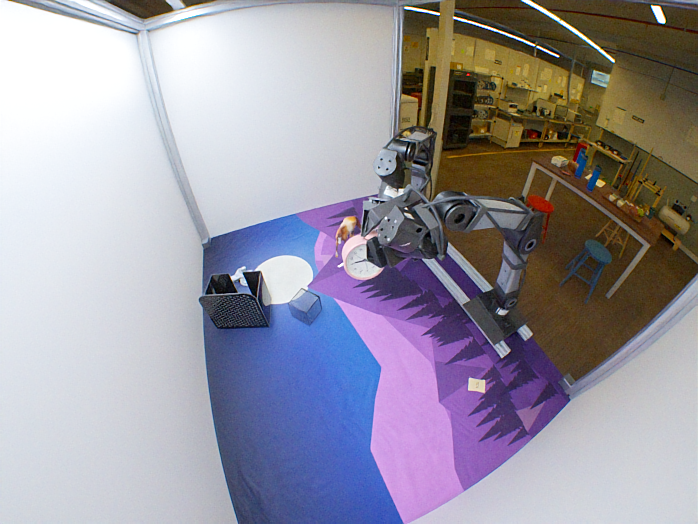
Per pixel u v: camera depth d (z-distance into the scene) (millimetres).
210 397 667
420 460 547
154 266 592
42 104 190
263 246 1172
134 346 393
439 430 603
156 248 631
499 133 4483
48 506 87
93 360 262
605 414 293
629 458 140
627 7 1157
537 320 1691
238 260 1107
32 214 189
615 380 391
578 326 1602
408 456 558
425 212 471
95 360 266
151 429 333
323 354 792
